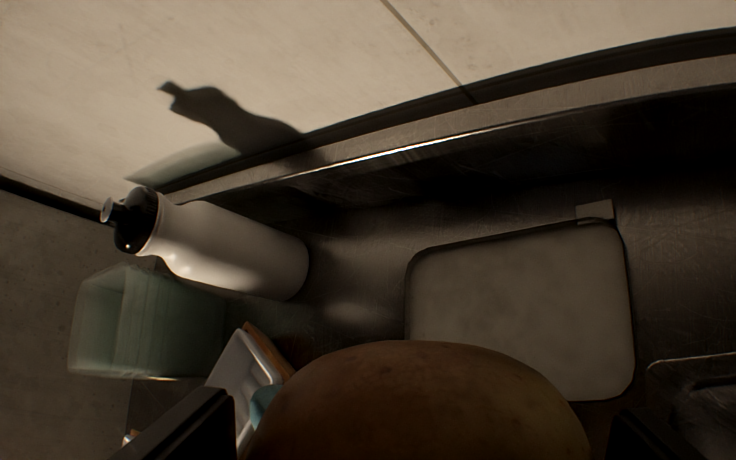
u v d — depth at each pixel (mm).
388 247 409
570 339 287
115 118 388
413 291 374
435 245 379
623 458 79
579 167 300
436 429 70
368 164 340
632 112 228
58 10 238
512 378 82
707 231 254
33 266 621
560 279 302
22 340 595
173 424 71
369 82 306
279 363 401
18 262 600
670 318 255
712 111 210
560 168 306
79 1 232
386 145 319
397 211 414
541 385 84
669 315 256
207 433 78
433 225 386
